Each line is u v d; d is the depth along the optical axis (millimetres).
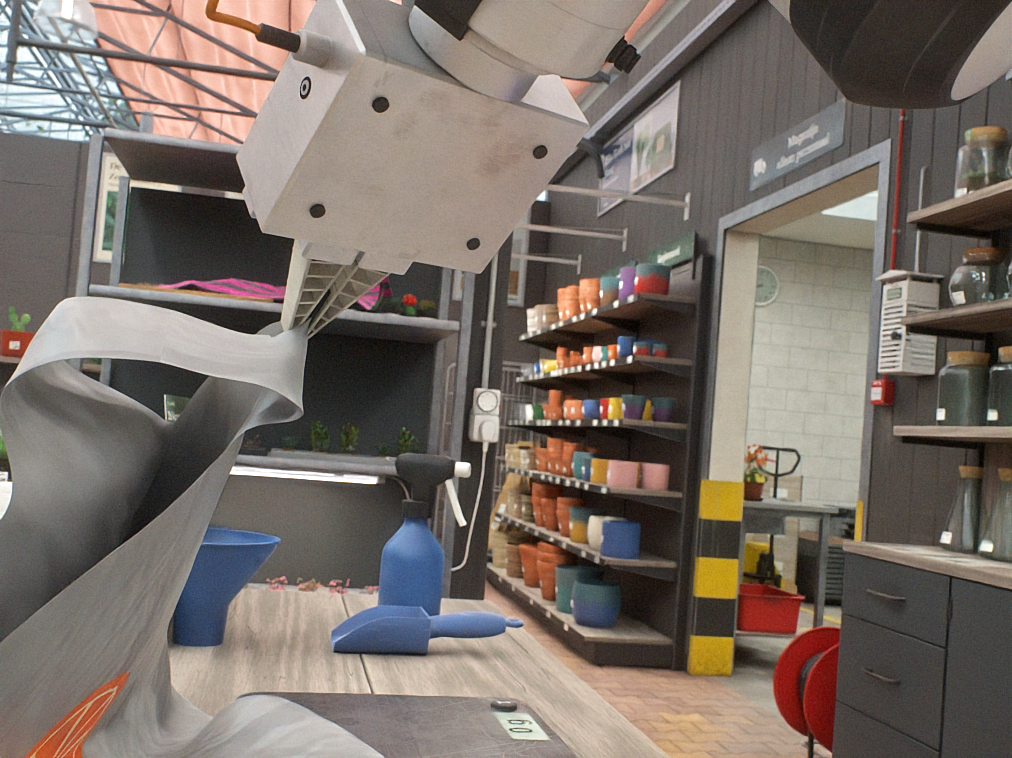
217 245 2918
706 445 5537
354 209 421
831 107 4522
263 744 578
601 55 383
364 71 371
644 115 7058
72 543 459
